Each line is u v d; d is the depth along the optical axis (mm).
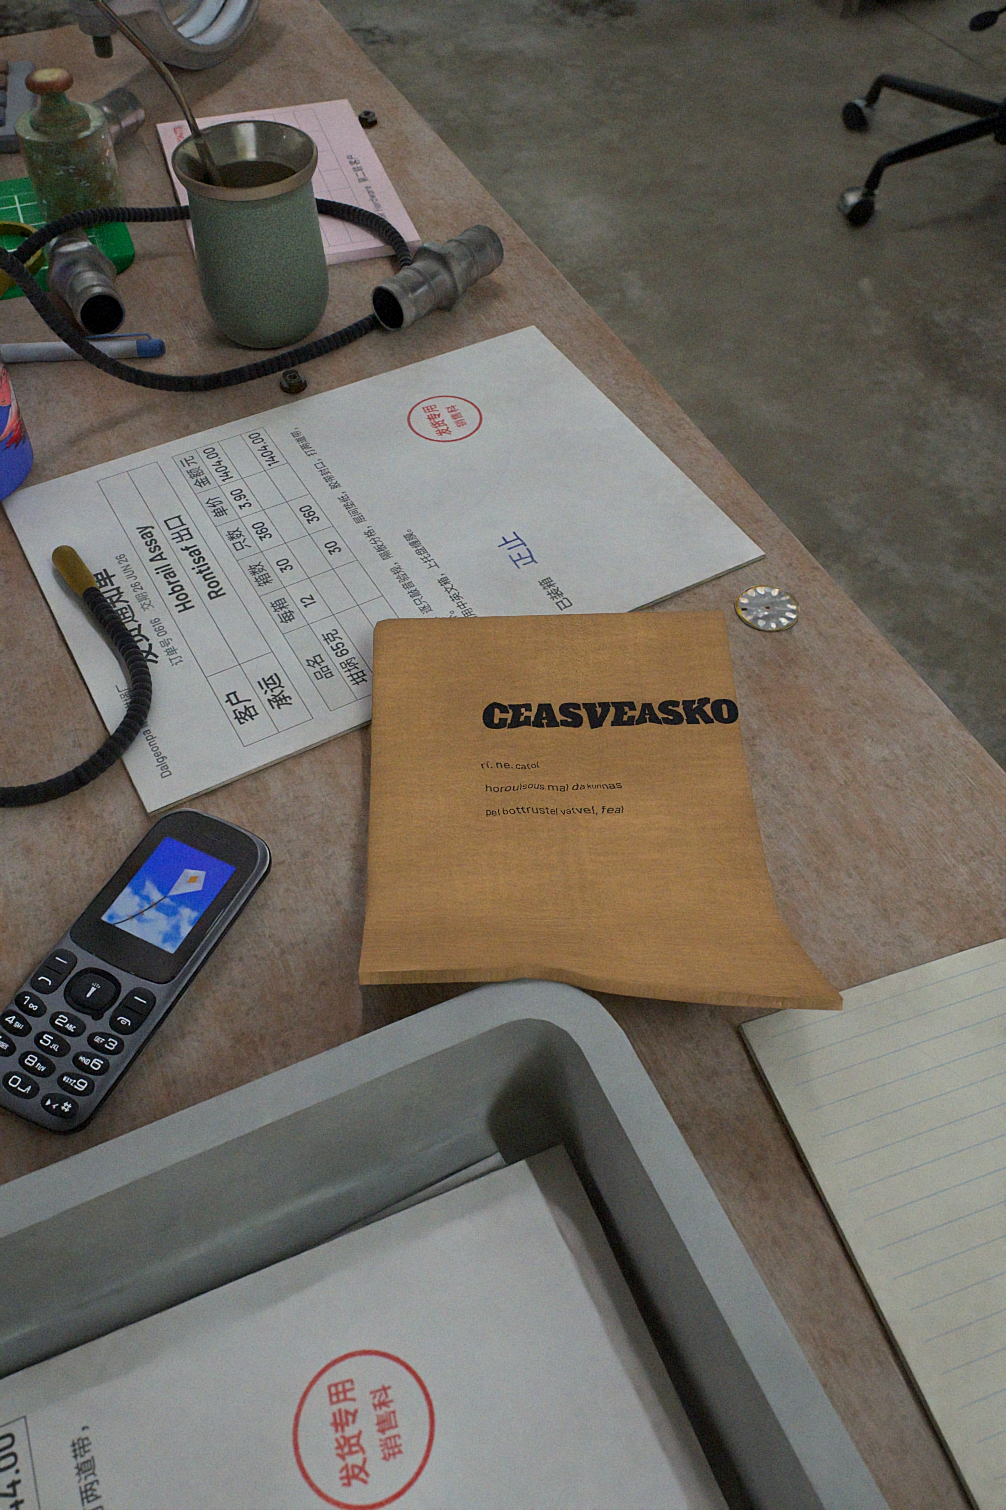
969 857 451
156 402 617
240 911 421
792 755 480
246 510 562
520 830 448
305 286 618
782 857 450
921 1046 400
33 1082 376
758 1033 402
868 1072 394
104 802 462
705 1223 315
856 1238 362
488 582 534
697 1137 384
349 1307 340
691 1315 319
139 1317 347
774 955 395
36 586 534
